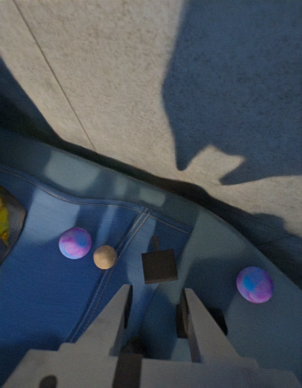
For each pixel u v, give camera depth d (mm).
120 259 275
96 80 187
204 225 285
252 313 251
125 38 139
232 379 86
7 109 332
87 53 164
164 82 158
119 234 284
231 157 206
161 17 119
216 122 173
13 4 152
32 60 199
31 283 272
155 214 290
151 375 86
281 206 250
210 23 111
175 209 294
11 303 266
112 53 154
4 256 269
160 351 244
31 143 338
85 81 195
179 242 277
